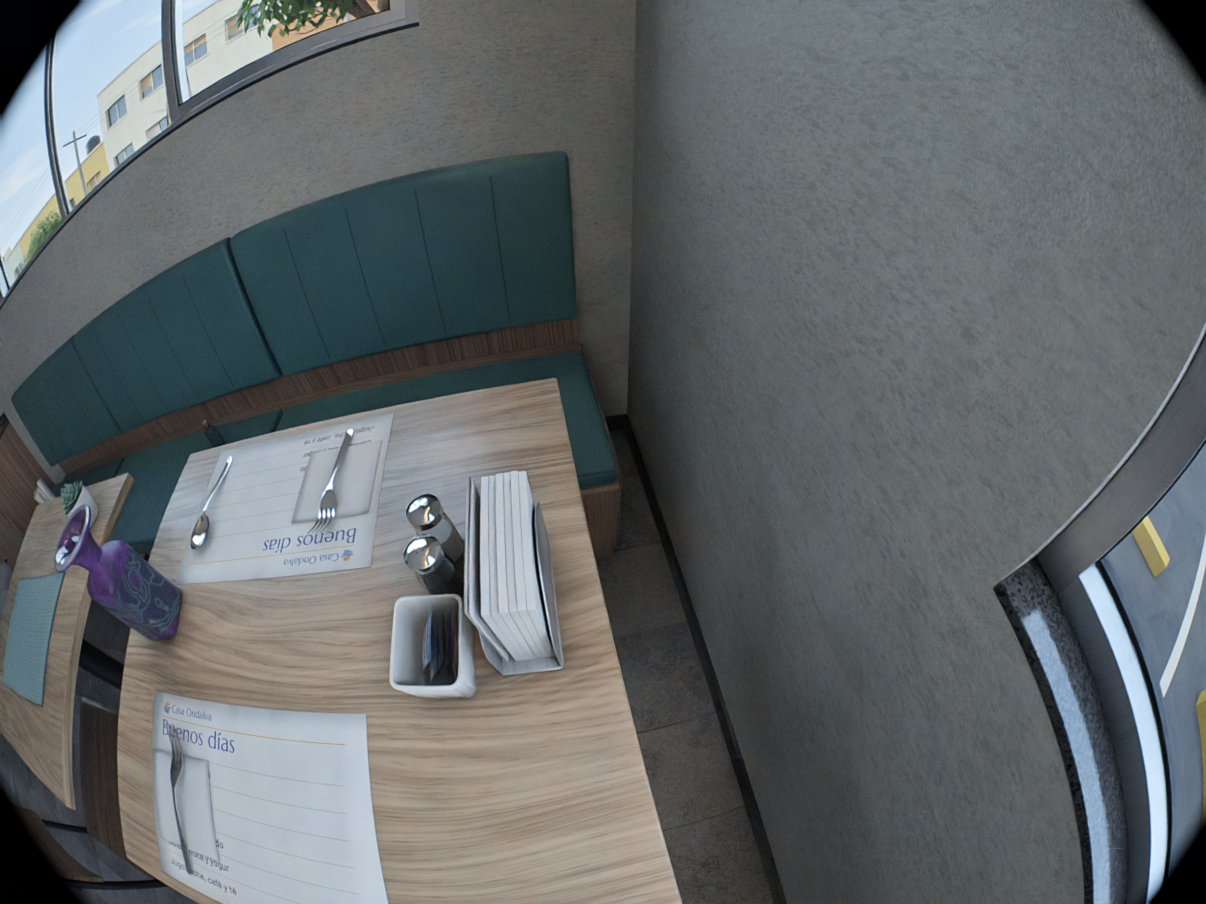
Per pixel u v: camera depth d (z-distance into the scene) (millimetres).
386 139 726
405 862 217
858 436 385
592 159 893
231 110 497
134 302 655
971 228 200
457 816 255
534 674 347
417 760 285
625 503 1385
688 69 513
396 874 207
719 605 875
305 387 1124
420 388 1052
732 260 573
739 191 500
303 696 307
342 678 327
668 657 1050
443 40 586
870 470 373
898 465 333
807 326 436
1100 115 62
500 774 285
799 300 439
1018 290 178
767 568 630
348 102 624
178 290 713
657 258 903
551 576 410
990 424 226
